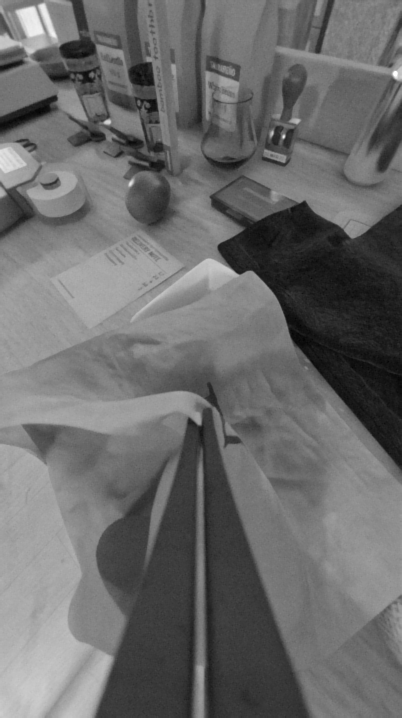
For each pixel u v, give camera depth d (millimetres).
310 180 367
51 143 448
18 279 296
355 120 360
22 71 441
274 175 377
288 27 397
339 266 251
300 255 274
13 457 1031
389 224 306
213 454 70
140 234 325
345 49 371
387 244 290
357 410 206
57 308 274
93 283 288
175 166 375
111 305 272
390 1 328
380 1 330
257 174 380
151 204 293
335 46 375
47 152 434
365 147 318
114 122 478
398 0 327
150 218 307
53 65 557
